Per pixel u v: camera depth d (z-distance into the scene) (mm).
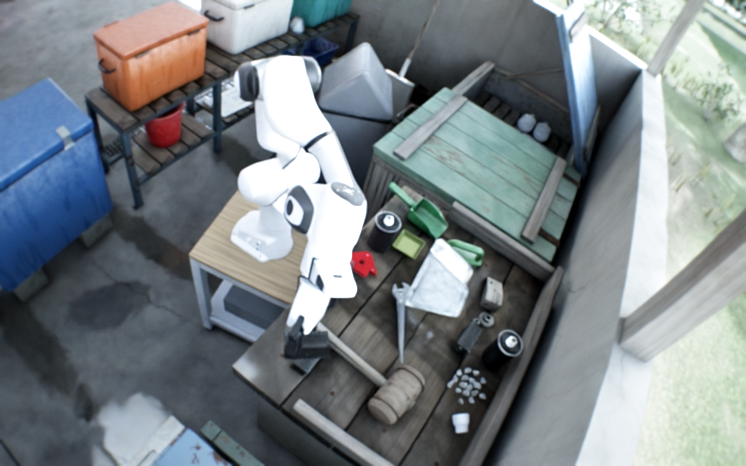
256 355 1085
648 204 1224
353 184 915
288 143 1173
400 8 2941
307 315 815
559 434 791
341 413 1043
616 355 825
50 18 3149
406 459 1000
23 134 1320
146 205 2169
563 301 1402
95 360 1585
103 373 1564
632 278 984
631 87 2339
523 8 2460
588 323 1054
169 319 1822
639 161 1414
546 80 2673
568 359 1032
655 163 1427
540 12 2414
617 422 712
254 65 952
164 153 2176
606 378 782
